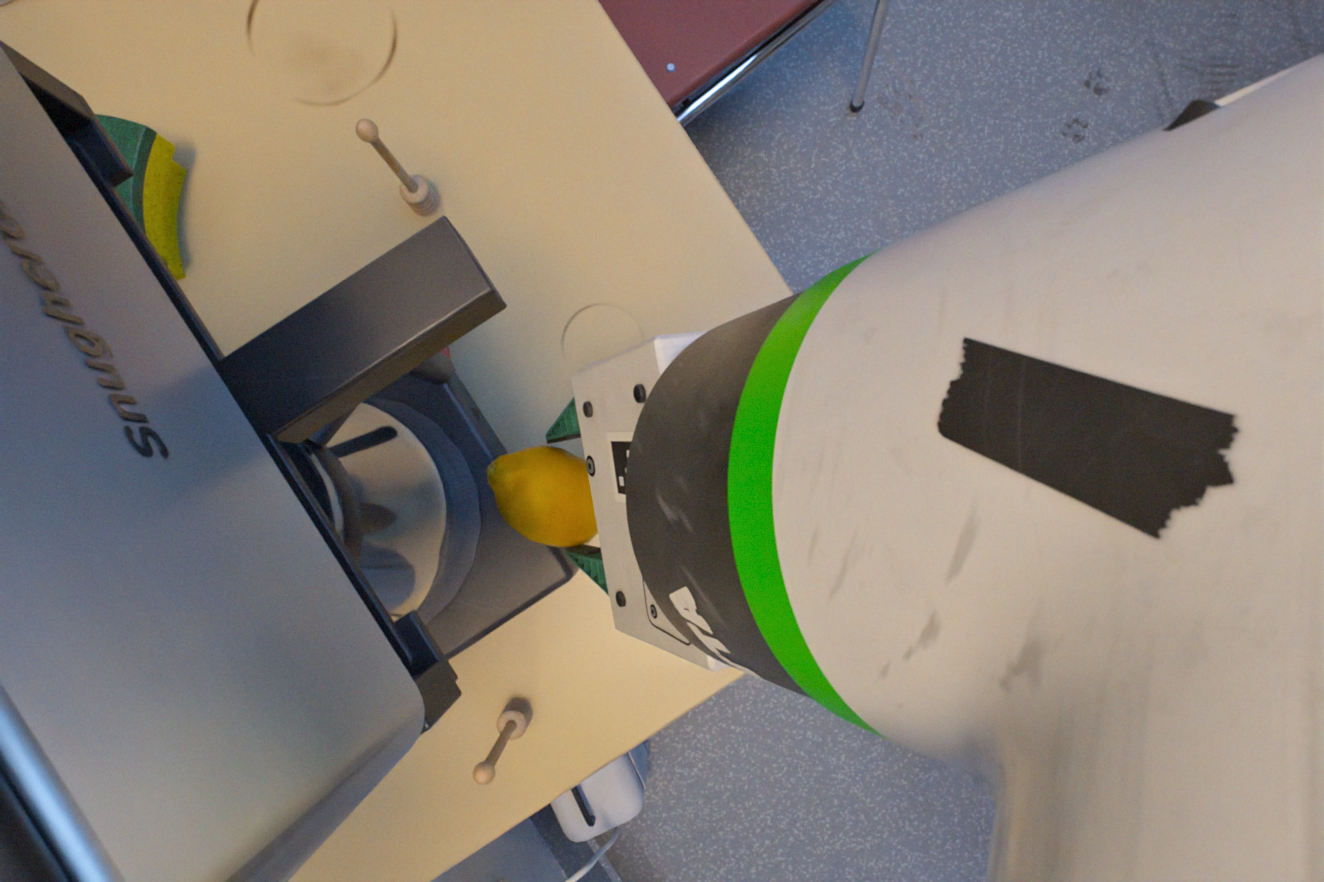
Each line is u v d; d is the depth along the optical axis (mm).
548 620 495
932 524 87
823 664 117
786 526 113
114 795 83
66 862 77
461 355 500
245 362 198
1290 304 57
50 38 506
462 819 492
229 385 198
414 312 198
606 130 505
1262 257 60
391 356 199
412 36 507
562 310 501
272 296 502
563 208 503
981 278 89
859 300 112
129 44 506
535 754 493
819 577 108
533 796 492
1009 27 1264
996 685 83
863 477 97
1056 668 72
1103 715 65
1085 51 1263
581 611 496
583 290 502
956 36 1264
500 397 500
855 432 100
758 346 140
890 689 105
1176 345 64
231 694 109
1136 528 64
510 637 495
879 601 97
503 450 475
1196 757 56
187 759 95
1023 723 78
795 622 118
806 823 1227
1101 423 68
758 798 1228
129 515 112
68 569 96
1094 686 67
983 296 87
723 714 1232
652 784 1229
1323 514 52
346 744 128
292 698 122
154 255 199
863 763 1230
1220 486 58
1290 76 73
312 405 198
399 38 507
